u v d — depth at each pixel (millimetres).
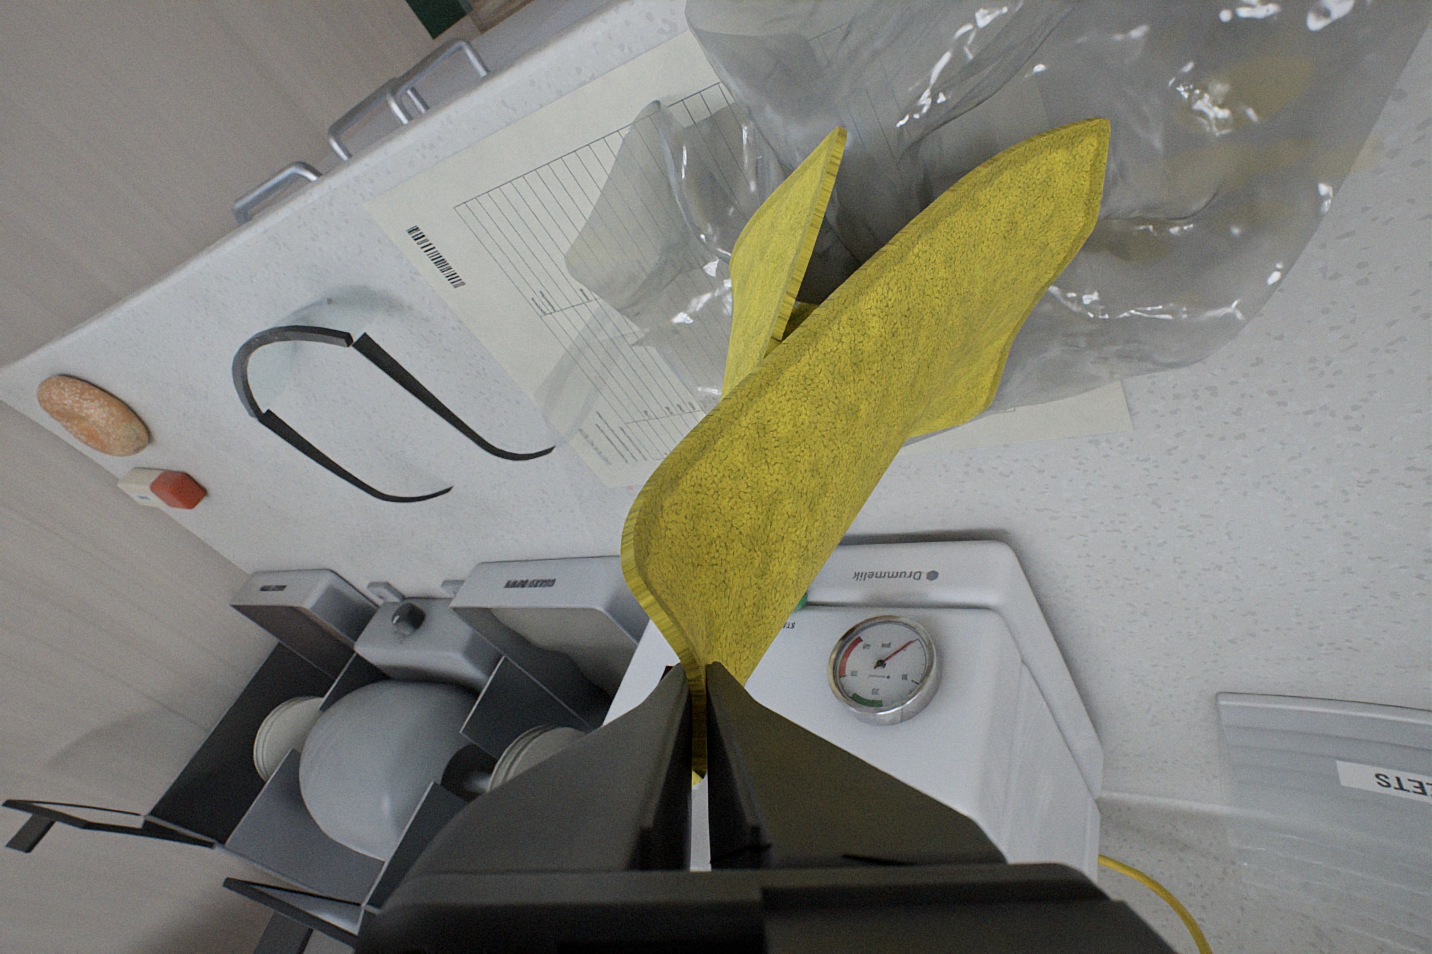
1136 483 347
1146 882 510
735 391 155
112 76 873
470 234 371
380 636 749
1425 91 215
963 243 193
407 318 438
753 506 158
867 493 195
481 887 63
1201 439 318
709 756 126
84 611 800
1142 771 539
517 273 380
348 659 969
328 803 657
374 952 60
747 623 157
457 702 681
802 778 86
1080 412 327
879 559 415
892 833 72
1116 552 384
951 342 209
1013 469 366
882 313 177
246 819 702
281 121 1014
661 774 89
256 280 460
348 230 400
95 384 653
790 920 60
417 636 716
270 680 894
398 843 581
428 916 60
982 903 63
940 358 206
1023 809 357
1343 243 245
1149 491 348
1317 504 322
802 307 310
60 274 814
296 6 1045
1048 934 58
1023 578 393
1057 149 200
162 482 728
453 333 434
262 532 783
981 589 373
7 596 760
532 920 60
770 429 160
